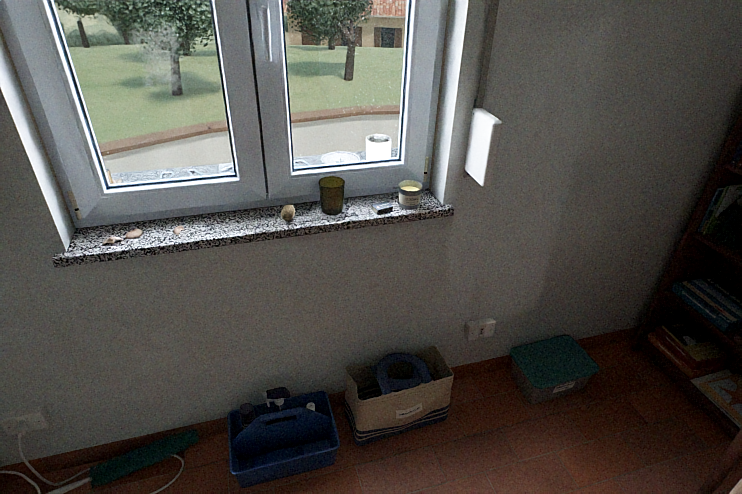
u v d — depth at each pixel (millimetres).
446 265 1709
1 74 1046
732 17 1486
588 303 2080
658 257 2046
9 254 1237
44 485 1649
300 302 1607
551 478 1725
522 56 1352
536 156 1560
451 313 1857
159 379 1611
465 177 1523
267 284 1527
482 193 1578
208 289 1472
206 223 1414
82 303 1374
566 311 2065
